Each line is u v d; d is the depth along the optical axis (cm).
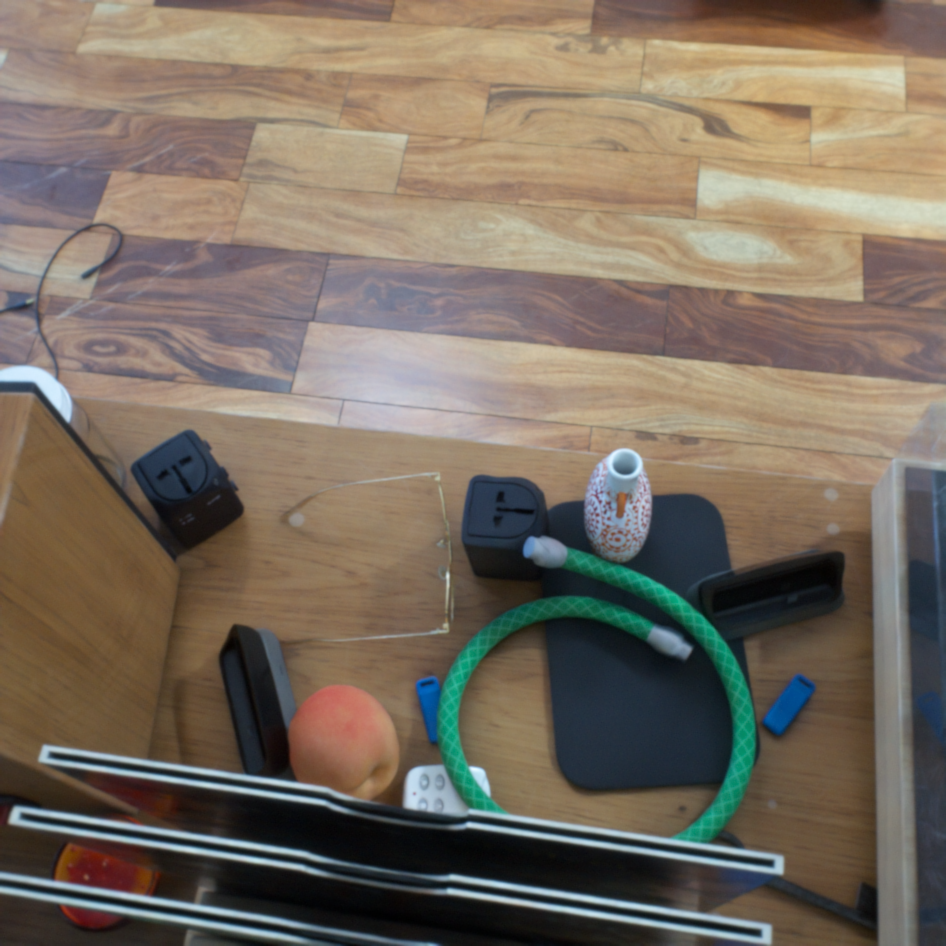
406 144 204.4
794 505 84.4
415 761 77.0
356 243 194.2
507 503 78.0
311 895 58.2
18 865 75.2
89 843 47.6
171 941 72.4
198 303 190.0
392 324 185.8
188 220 198.6
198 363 184.3
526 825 43.8
